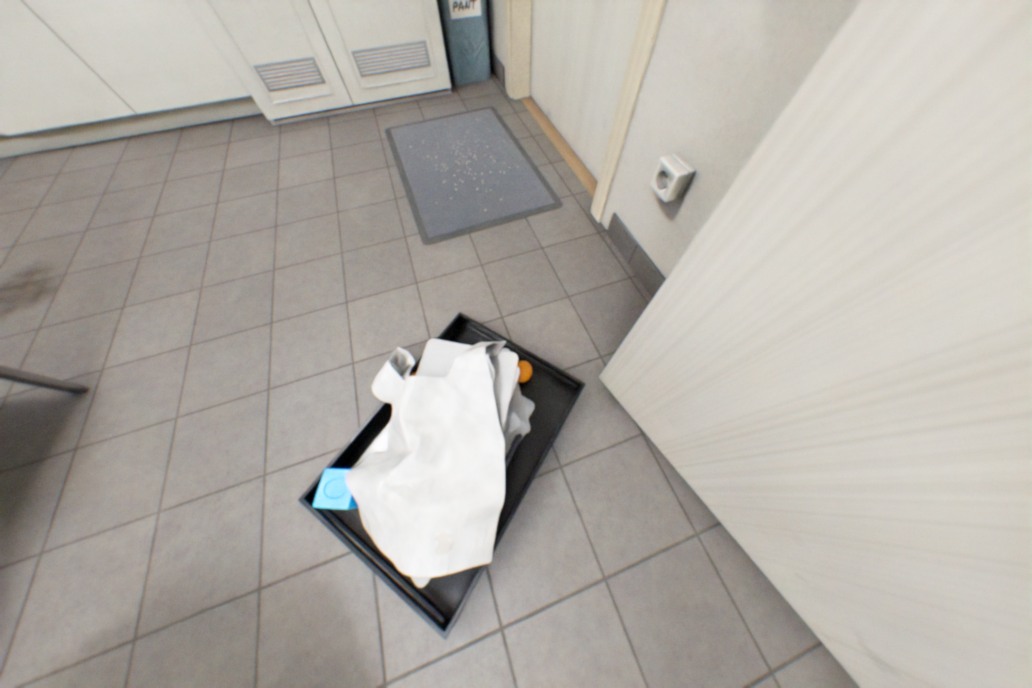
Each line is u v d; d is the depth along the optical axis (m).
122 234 0.983
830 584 0.408
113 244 0.962
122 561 0.564
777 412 0.342
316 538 0.579
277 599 0.536
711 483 0.531
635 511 0.597
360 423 0.684
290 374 0.743
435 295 0.856
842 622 0.426
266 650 0.504
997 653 0.273
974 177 0.162
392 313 0.827
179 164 1.167
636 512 0.596
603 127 0.958
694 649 0.501
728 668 0.490
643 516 0.593
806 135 0.209
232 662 0.497
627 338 0.525
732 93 0.490
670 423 0.546
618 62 0.812
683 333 0.404
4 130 1.097
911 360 0.221
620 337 0.786
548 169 1.136
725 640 0.506
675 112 0.601
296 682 0.486
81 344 0.787
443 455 0.538
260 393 0.720
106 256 0.937
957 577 0.269
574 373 0.739
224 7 0.990
